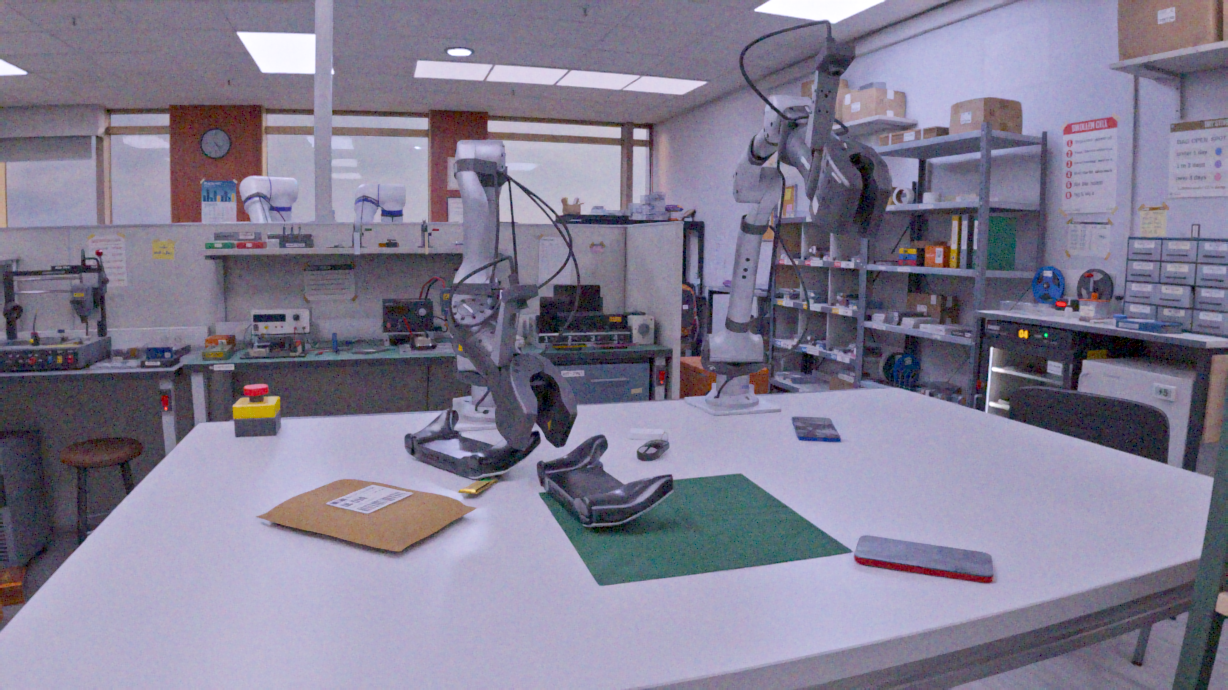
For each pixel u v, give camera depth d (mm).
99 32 4211
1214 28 2216
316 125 2985
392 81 6073
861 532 810
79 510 2595
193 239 2902
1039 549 747
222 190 6902
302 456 1081
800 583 685
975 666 630
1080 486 954
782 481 997
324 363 2554
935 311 3884
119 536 747
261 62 5237
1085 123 3071
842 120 4498
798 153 907
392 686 508
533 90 6504
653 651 565
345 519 770
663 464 1075
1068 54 3122
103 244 2795
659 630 598
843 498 926
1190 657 600
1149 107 2752
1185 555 708
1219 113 2456
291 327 2802
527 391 957
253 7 3996
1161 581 686
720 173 6719
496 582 684
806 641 578
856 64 4697
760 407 1429
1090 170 3064
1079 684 1902
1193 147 2575
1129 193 2867
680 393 3305
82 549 706
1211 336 2307
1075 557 722
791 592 666
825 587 675
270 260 3005
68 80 5371
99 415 2872
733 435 1246
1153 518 822
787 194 5586
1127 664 1978
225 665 520
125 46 4578
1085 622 669
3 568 2306
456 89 6440
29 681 469
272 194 3657
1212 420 2213
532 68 5647
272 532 785
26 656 500
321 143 3000
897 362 3913
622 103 7078
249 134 6910
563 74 5848
